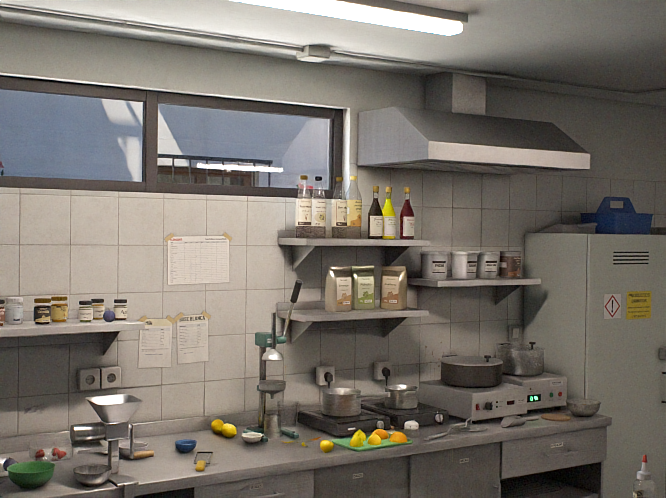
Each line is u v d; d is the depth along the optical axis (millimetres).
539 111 5280
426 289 4768
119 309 3798
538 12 3394
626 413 5025
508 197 5164
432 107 4748
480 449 4193
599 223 5185
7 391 3730
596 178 5539
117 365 3973
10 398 3738
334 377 4518
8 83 3768
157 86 4044
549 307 5076
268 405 4375
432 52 4179
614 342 4960
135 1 3317
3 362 3719
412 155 4233
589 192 5510
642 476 2911
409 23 3296
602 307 4904
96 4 3372
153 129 4103
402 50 4142
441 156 4179
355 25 3649
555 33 3748
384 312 4400
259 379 4136
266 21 3602
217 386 4230
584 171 5489
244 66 4268
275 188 4442
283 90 4382
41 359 3799
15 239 3732
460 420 4477
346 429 4077
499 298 5099
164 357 4083
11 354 3735
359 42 3978
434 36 3835
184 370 4140
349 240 4283
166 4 3353
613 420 4970
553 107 5339
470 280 4684
